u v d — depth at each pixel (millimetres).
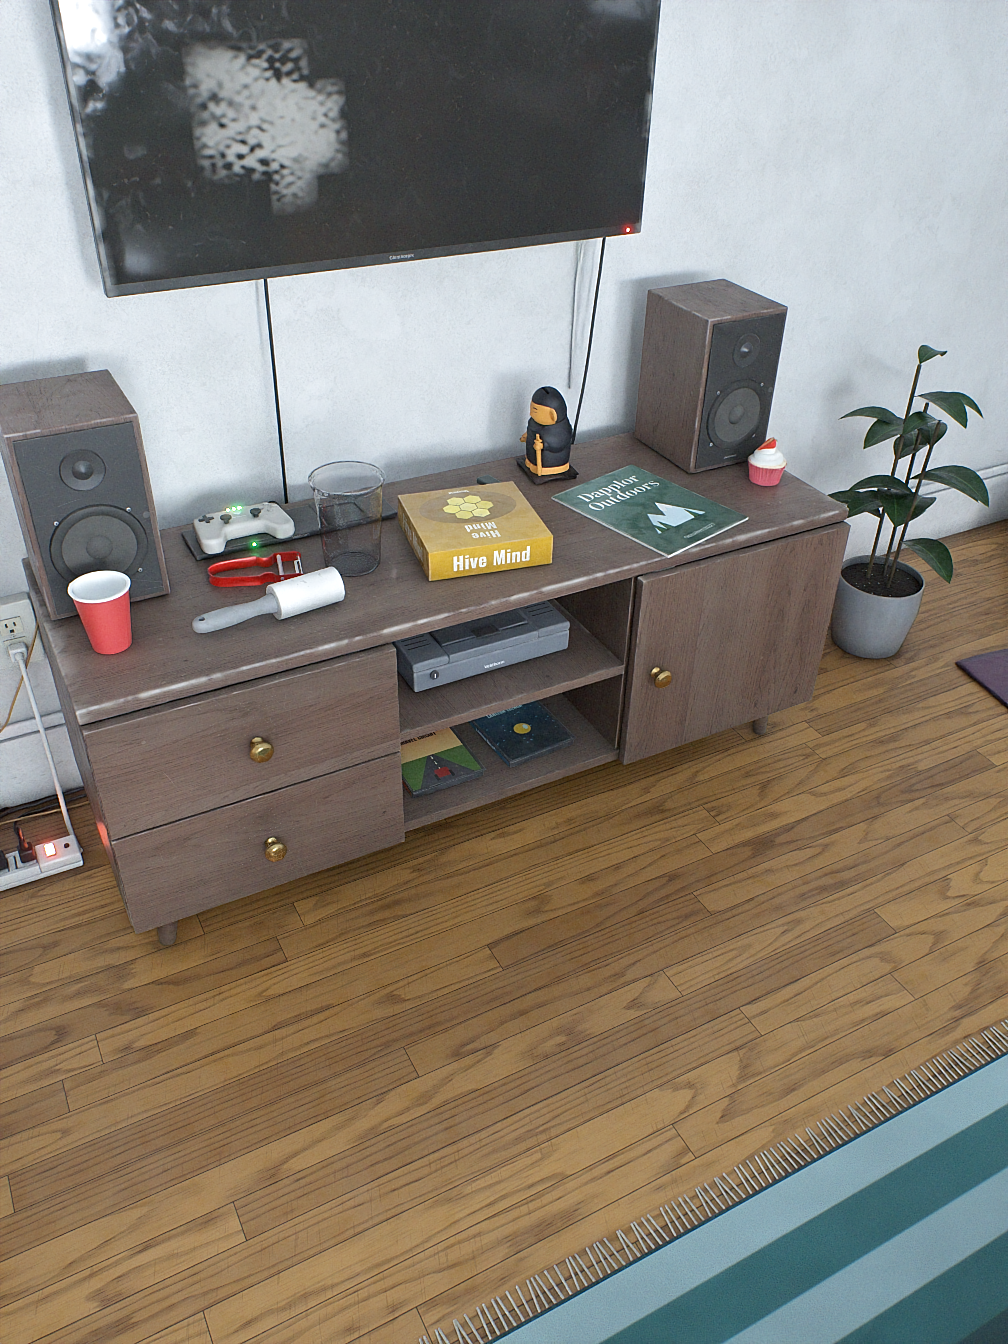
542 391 1915
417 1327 1312
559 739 1985
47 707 1967
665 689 1925
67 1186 1442
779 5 1923
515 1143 1506
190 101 1481
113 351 1699
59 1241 1385
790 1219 1422
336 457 1978
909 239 2353
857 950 1793
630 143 1819
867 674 2423
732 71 1947
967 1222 1424
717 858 1955
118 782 1483
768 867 1940
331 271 1795
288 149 1570
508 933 1805
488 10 1601
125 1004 1675
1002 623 2604
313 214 1636
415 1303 1334
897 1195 1452
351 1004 1685
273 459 1922
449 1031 1649
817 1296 1345
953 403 2140
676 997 1709
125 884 1581
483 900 1862
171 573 1695
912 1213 1432
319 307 1817
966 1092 1578
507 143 1720
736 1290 1349
